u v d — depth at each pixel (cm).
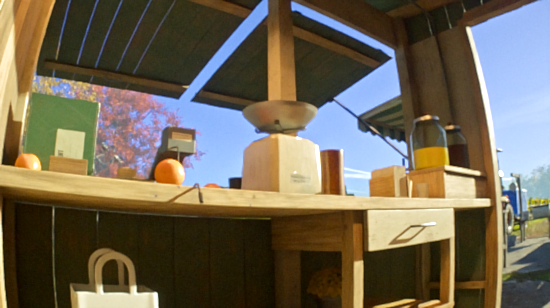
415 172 156.4
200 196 71.7
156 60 215.9
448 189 145.5
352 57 238.9
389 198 112.0
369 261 181.4
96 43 188.9
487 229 174.7
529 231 1058.6
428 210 125.4
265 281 142.4
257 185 115.5
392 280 190.3
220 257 133.2
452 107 209.0
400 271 196.1
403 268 198.3
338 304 121.7
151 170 109.2
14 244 85.8
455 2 209.5
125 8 169.3
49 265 95.3
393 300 137.3
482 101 185.2
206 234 131.9
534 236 808.0
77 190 59.7
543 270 323.5
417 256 207.3
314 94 284.0
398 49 239.1
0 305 46.3
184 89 248.6
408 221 116.2
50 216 99.3
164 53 211.1
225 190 78.4
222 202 77.4
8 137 85.2
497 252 164.9
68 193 58.5
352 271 100.0
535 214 706.1
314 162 120.5
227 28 199.8
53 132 83.5
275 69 164.3
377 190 125.4
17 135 92.2
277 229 138.0
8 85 70.4
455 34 209.1
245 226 142.4
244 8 183.9
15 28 61.2
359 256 101.9
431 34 226.4
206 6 180.4
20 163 69.0
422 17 232.9
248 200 81.4
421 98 229.7
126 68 217.4
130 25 182.2
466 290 182.0
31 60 97.9
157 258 118.7
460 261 190.1
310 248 121.7
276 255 146.9
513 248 635.2
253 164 119.5
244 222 142.5
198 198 74.3
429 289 202.8
